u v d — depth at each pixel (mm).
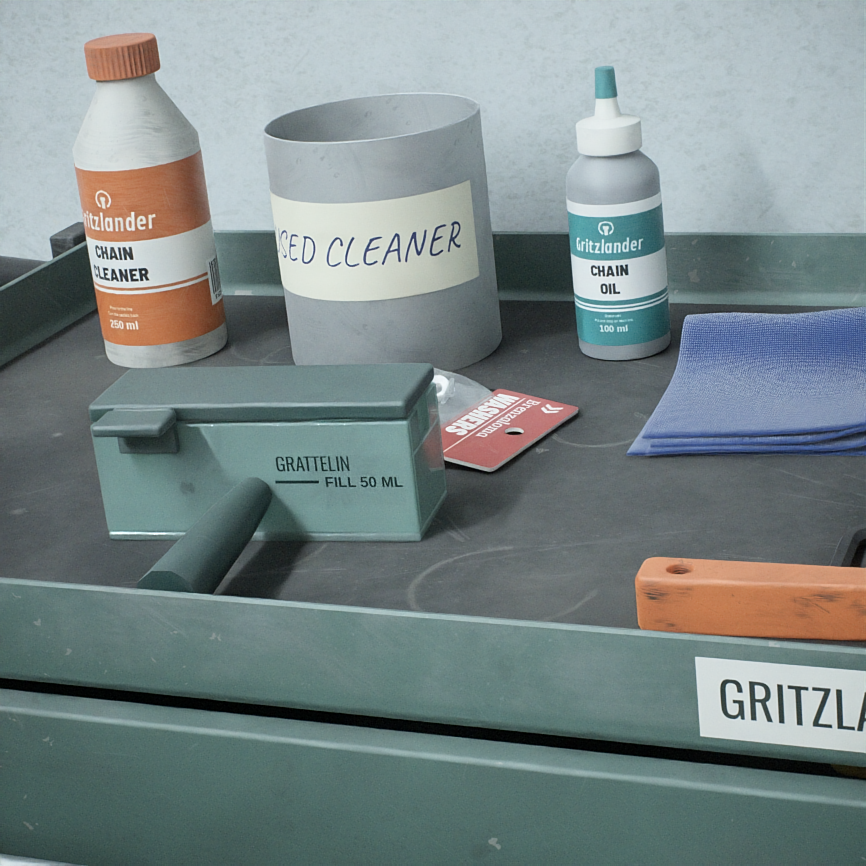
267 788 672
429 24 1061
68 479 872
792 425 821
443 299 939
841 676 587
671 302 1014
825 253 981
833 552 726
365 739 656
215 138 1132
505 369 946
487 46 1054
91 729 691
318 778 662
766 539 742
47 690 887
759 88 1008
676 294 1016
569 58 1039
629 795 620
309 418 764
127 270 986
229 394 780
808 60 995
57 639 693
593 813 627
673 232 1007
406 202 917
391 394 761
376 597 730
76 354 1036
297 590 743
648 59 1024
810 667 590
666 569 682
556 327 997
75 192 1179
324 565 761
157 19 1119
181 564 700
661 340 942
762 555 729
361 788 657
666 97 1028
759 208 1030
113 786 697
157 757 685
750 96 1012
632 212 915
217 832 687
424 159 915
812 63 994
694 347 906
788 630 666
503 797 638
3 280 1106
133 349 1001
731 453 820
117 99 971
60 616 689
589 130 912
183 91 1129
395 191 915
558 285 1039
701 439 826
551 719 630
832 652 586
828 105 999
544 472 824
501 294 1051
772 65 1002
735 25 1002
